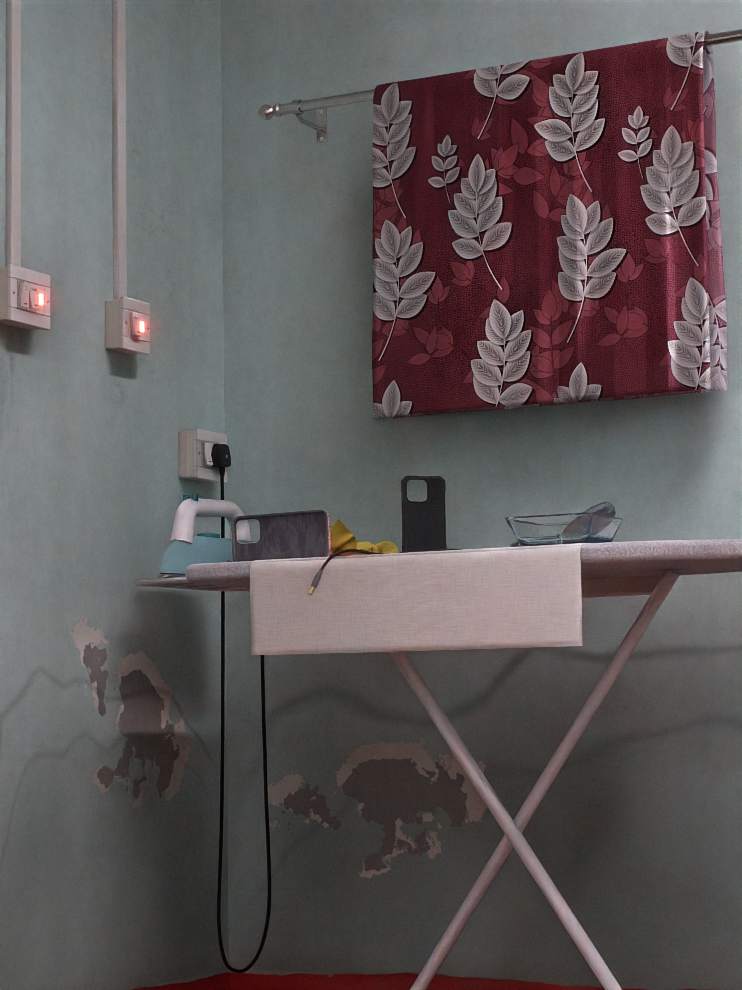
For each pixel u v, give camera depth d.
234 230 4.017
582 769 3.612
